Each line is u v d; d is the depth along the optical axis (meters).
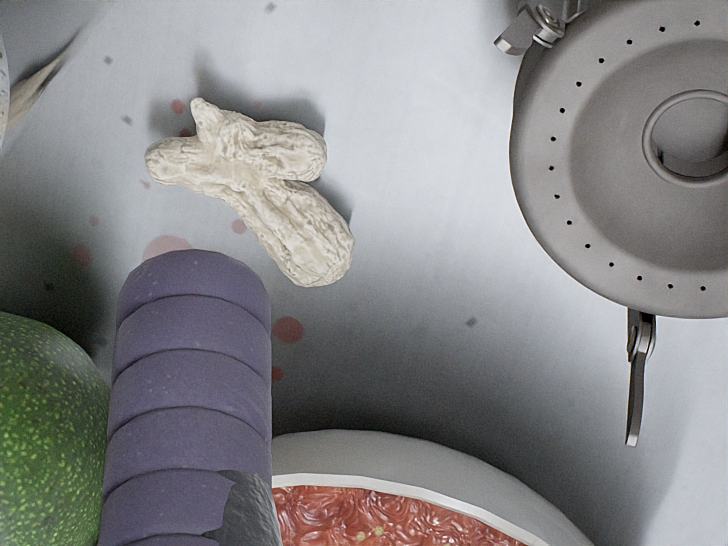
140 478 0.126
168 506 0.123
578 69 0.279
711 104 0.295
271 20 0.338
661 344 0.352
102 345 0.388
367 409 0.378
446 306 0.360
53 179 0.370
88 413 0.336
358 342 0.370
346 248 0.346
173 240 0.369
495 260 0.352
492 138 0.339
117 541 0.124
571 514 0.378
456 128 0.340
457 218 0.349
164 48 0.347
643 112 0.288
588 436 0.367
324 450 0.335
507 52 0.256
